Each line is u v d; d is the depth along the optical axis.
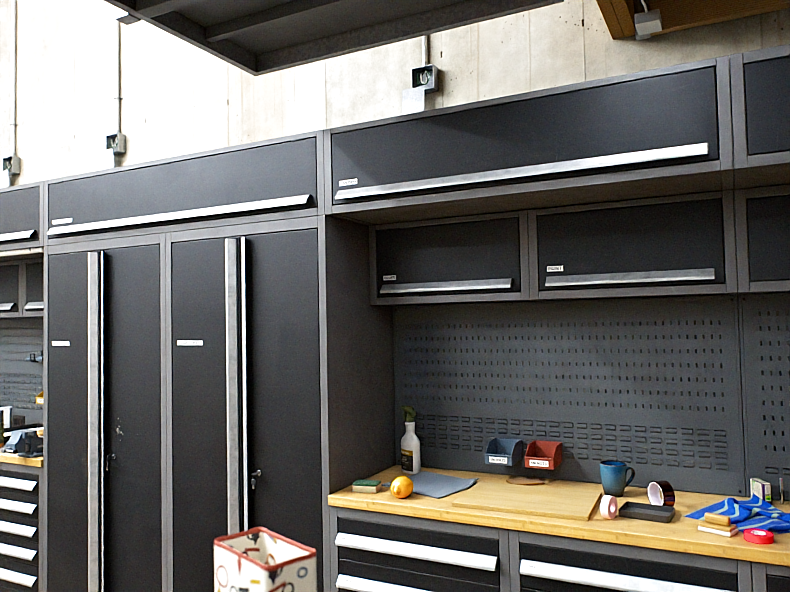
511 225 2.401
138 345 2.817
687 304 2.297
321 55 2.284
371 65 3.014
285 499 2.436
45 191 3.136
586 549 1.929
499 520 2.041
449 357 2.707
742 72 1.776
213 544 2.591
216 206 2.635
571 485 2.403
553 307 2.515
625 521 1.969
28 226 3.191
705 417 2.261
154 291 2.782
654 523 1.944
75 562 2.962
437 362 2.732
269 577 1.159
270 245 2.503
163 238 2.765
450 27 2.076
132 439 2.817
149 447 2.769
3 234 3.268
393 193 2.263
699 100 1.824
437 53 2.861
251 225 2.548
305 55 2.316
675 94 1.854
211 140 3.455
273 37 2.273
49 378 3.084
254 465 2.508
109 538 2.865
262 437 2.494
